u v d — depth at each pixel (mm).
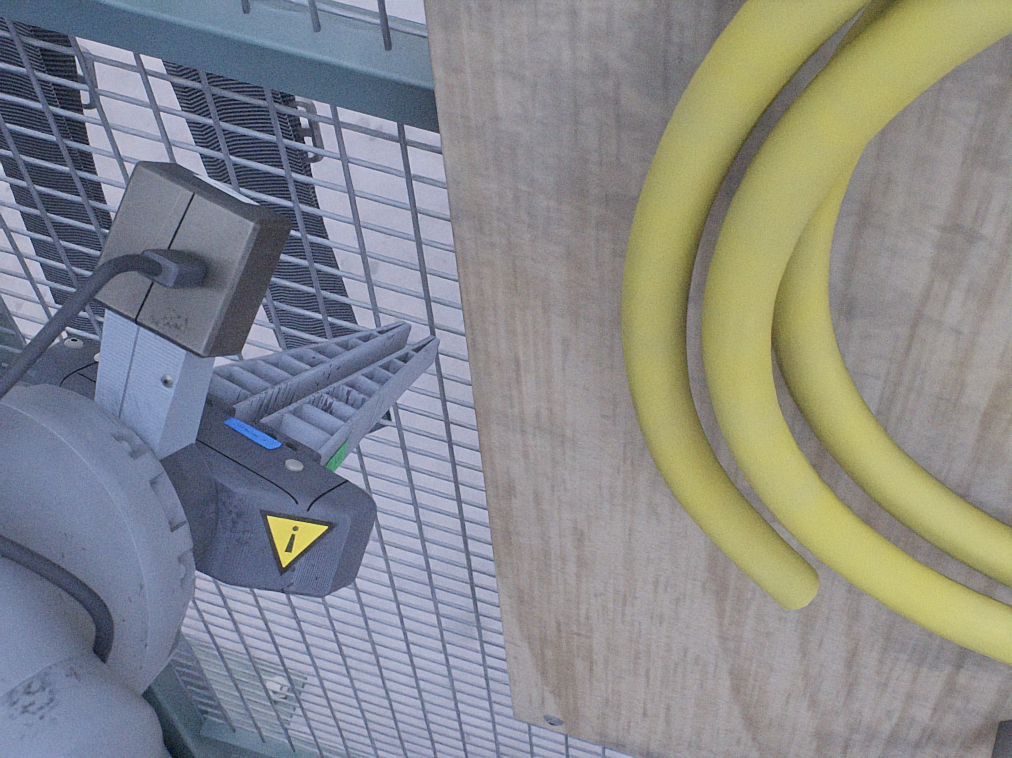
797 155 512
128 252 622
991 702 986
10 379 557
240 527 662
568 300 763
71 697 501
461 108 669
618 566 986
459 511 1124
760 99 514
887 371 733
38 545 543
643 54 610
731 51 504
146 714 524
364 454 1104
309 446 722
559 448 885
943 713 1020
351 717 1895
